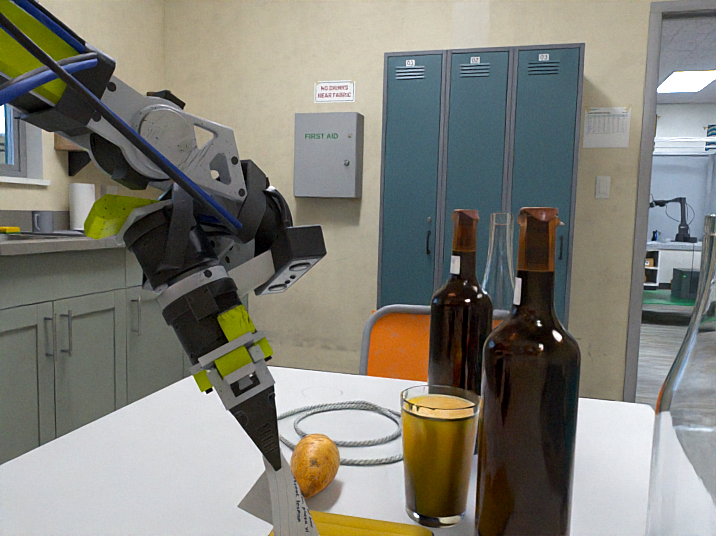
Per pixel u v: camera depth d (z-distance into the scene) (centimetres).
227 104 354.1
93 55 37.3
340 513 57.4
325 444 62.0
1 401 191.4
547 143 264.8
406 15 321.4
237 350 41.1
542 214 45.7
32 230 249.2
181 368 293.3
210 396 92.4
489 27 310.3
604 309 306.5
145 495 59.9
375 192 334.1
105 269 234.9
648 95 291.5
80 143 44.8
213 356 40.6
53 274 208.9
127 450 71.0
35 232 243.0
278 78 344.1
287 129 345.2
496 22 309.2
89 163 305.1
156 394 92.7
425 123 278.7
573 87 260.0
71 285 217.5
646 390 363.5
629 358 303.9
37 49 27.8
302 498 47.5
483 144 272.3
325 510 57.9
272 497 45.7
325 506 58.7
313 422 82.1
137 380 259.6
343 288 344.0
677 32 562.2
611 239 302.8
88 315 228.0
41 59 27.9
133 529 53.5
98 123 40.1
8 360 193.2
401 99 280.8
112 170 45.4
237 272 48.6
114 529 53.4
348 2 329.3
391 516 57.0
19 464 66.3
